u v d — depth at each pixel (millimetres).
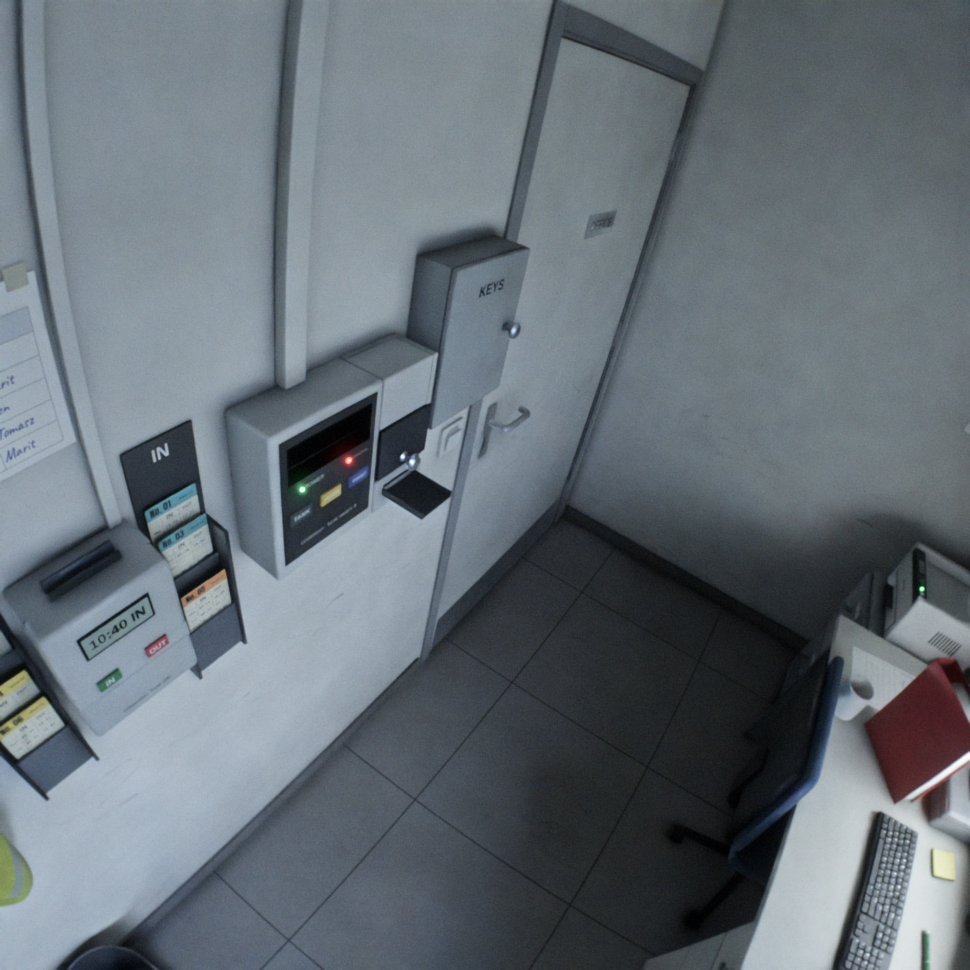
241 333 749
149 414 682
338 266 839
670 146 1758
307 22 536
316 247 782
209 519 842
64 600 600
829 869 1062
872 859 1065
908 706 1241
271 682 1285
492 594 2527
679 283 2121
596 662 2336
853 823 1154
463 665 2228
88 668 629
